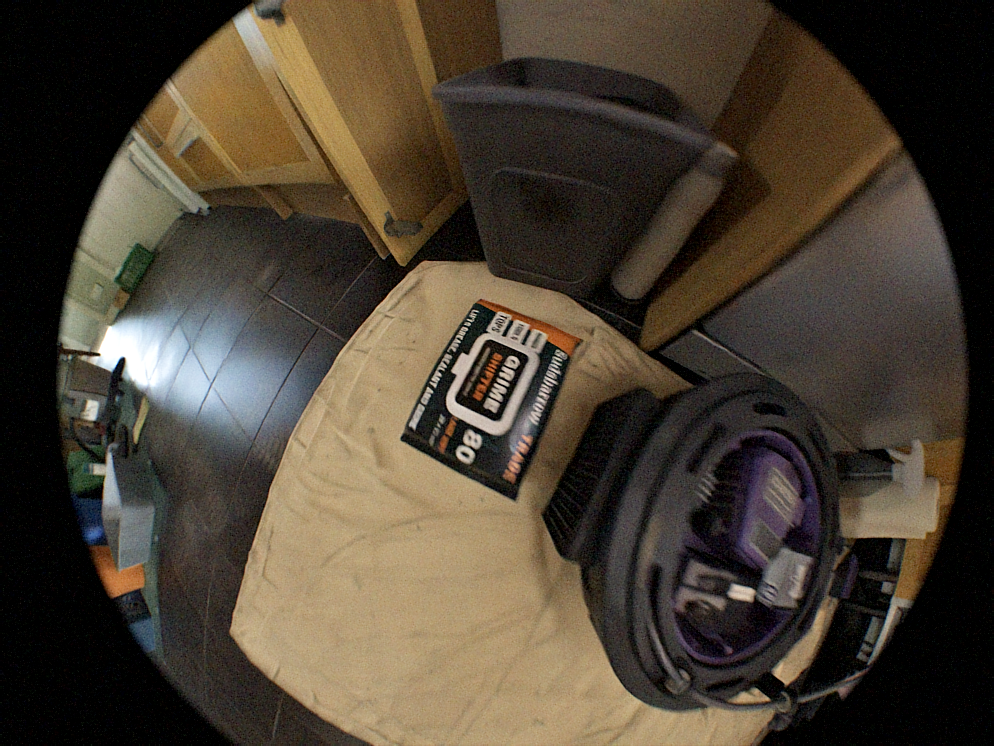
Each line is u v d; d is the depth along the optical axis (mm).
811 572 145
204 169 316
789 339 192
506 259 372
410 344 382
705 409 201
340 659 214
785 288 155
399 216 378
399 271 450
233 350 395
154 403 341
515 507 312
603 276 351
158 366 382
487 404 277
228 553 256
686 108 156
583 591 204
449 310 409
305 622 228
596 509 195
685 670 109
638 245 329
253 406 355
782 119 97
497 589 275
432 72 241
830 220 86
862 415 169
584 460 273
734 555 182
